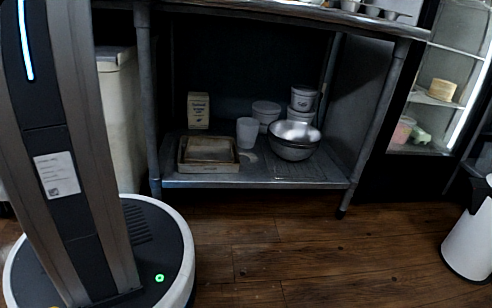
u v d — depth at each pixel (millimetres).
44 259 391
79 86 310
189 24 1338
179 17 1312
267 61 1502
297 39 1457
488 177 922
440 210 1409
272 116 1404
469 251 946
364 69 1275
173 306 573
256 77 1544
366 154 1053
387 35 868
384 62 1118
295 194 1397
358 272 994
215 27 1365
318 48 1499
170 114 1492
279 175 1108
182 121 1487
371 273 994
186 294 635
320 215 1271
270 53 1480
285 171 1109
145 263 641
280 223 1191
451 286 952
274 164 1184
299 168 1179
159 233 734
